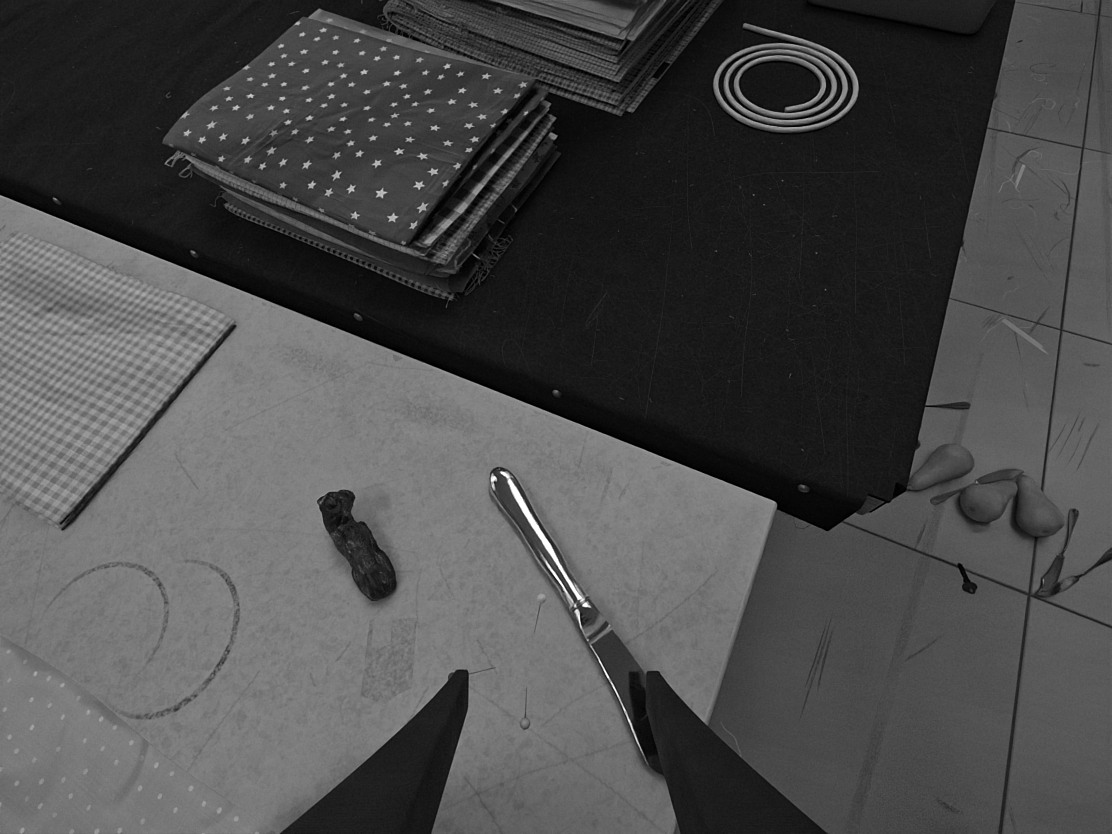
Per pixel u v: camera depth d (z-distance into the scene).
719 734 0.903
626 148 0.419
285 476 0.323
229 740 0.265
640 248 0.376
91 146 0.464
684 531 0.293
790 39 0.458
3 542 0.318
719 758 0.115
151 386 0.350
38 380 0.361
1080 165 1.377
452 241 0.340
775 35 0.462
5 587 0.306
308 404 0.344
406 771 0.109
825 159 0.400
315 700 0.270
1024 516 0.975
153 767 0.262
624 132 0.427
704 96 0.438
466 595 0.287
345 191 0.329
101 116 0.481
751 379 0.327
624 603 0.280
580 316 0.355
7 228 0.432
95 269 0.401
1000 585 0.972
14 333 0.379
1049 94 1.491
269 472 0.325
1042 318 1.196
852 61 0.444
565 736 0.256
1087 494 1.028
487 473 0.316
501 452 0.321
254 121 0.366
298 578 0.297
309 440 0.333
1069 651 0.919
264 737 0.265
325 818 0.095
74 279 0.398
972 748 0.872
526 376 0.341
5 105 0.498
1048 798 0.837
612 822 0.241
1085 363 1.142
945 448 1.026
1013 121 1.457
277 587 0.296
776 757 0.884
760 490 0.330
